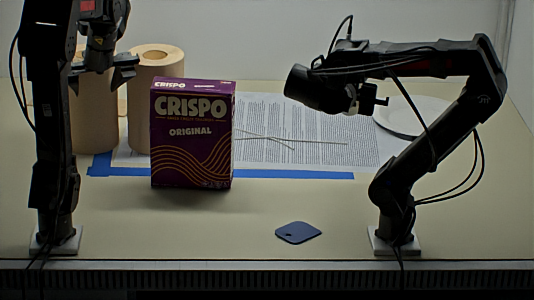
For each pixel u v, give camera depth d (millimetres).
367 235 2043
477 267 1961
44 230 1937
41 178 1916
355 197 2174
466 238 2046
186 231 2031
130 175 2221
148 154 2308
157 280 1929
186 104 2096
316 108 1926
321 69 1877
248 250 1979
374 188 1951
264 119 2489
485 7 2649
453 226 2085
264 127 2451
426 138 1884
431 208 2145
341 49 1876
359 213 2117
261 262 1950
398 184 1932
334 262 1959
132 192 2158
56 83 1807
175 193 2161
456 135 1863
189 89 2091
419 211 2133
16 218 2048
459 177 2269
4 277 1905
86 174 2217
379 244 1991
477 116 1864
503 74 1854
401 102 2575
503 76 1846
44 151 1889
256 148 2354
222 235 2023
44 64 1818
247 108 2540
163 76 2233
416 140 1916
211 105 2093
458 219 2110
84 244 1975
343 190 2199
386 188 1932
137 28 2620
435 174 2277
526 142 2435
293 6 2619
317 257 1967
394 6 2634
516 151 2391
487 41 1831
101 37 2071
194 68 2674
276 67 2686
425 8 2641
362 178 2249
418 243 2000
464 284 1968
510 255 1996
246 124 2461
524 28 2537
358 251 1990
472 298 2752
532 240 2048
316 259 1962
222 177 2161
